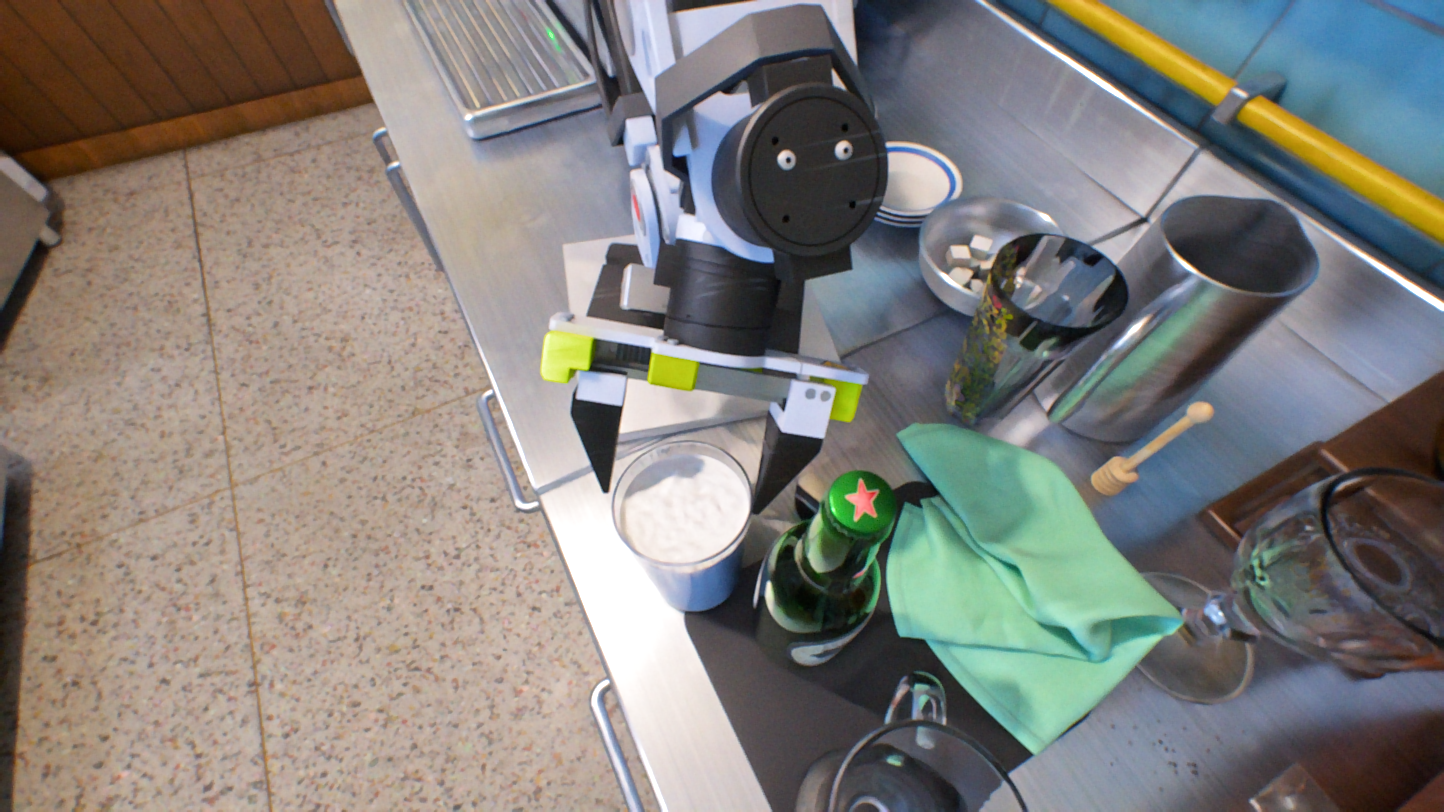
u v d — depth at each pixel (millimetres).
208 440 1486
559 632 1261
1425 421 370
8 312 1682
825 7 240
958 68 738
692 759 364
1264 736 375
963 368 448
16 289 1724
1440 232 419
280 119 2113
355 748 1151
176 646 1242
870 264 578
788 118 206
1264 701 385
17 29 1697
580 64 698
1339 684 391
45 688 1203
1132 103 580
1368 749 373
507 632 1260
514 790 1118
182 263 1785
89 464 1450
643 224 396
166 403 1538
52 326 1659
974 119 697
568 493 452
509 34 725
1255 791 360
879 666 388
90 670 1219
